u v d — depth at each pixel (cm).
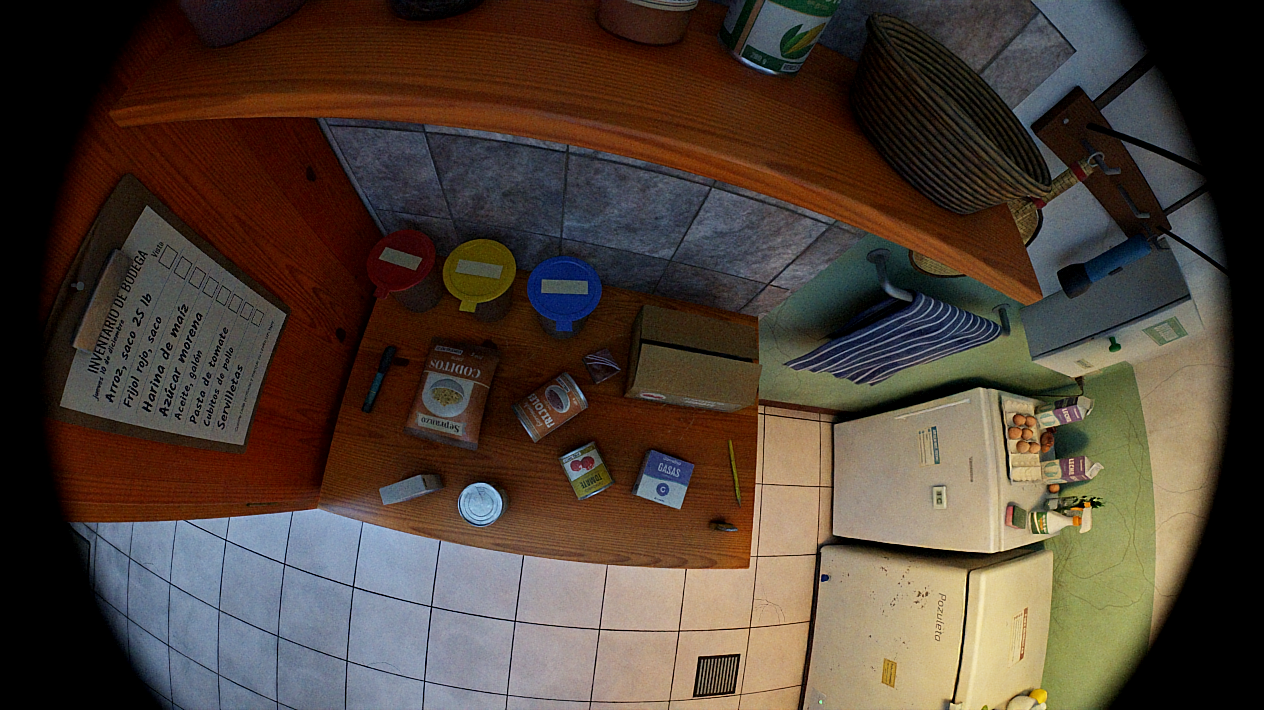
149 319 21.1
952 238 21.3
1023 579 76.6
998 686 62.8
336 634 100.9
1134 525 62.4
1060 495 95.3
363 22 17.2
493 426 64.3
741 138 19.0
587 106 17.4
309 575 106.2
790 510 157.4
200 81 13.2
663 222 57.1
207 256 27.5
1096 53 17.0
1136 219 29.9
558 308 60.7
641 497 65.6
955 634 75.2
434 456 60.2
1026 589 75.7
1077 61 19.0
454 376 61.1
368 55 16.1
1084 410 82.3
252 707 76.0
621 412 70.2
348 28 16.8
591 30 20.3
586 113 17.2
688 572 139.8
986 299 63.3
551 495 62.5
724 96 20.3
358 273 62.2
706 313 81.3
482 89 16.5
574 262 64.0
